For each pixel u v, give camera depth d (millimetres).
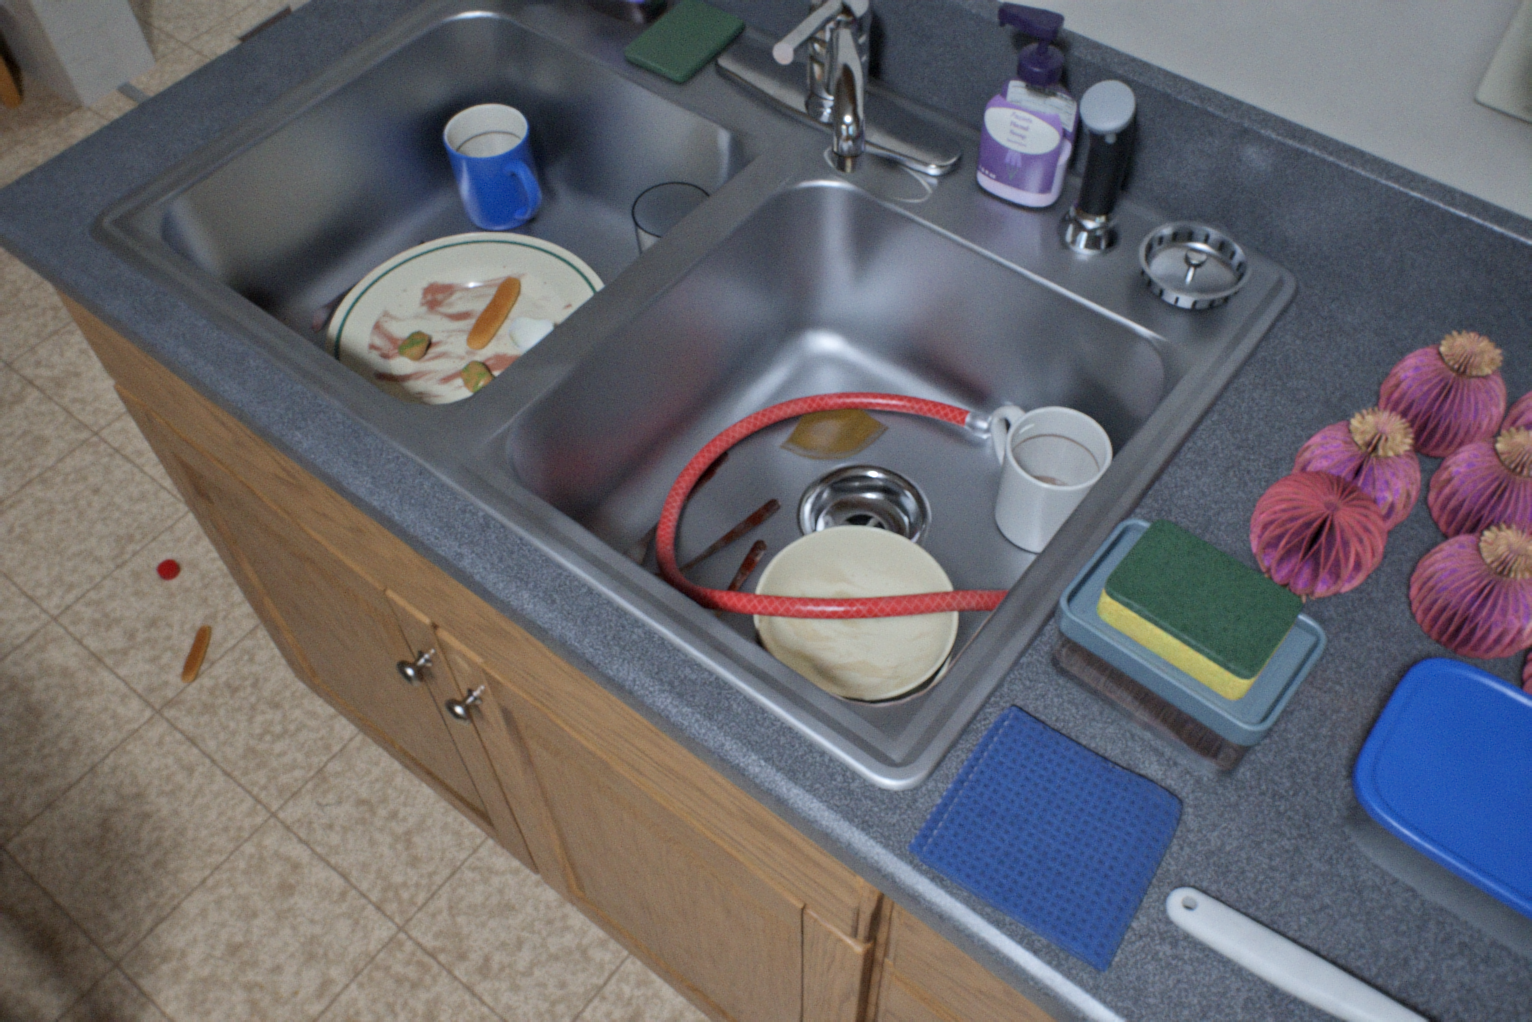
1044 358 1101
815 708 832
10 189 1139
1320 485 820
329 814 1771
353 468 952
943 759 812
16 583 1997
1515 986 728
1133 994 729
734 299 1142
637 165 1287
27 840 1757
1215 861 773
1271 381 987
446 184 1370
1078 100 1096
